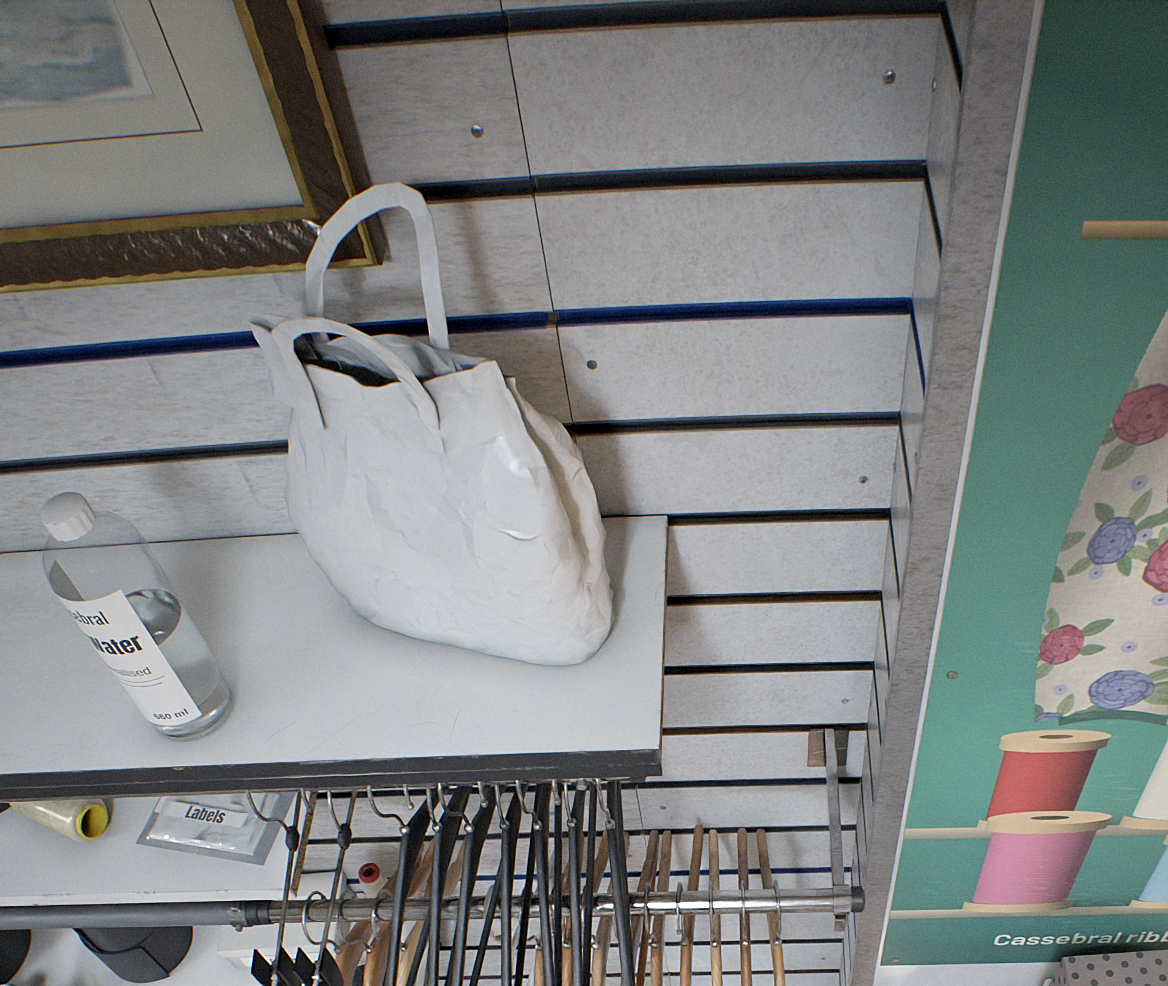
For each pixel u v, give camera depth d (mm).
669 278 802
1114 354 718
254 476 952
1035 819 1193
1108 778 1128
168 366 856
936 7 659
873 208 756
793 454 940
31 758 894
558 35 661
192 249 745
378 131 709
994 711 1039
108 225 732
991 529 850
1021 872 1286
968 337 712
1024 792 1151
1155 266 664
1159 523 842
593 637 898
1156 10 543
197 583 980
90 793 911
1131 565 880
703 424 921
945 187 660
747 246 781
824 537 1020
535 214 760
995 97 584
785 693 1210
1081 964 1375
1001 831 1213
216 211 730
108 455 945
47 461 949
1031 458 792
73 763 889
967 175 621
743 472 957
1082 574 889
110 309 812
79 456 927
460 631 897
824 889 1131
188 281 795
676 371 870
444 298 814
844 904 1122
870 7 660
